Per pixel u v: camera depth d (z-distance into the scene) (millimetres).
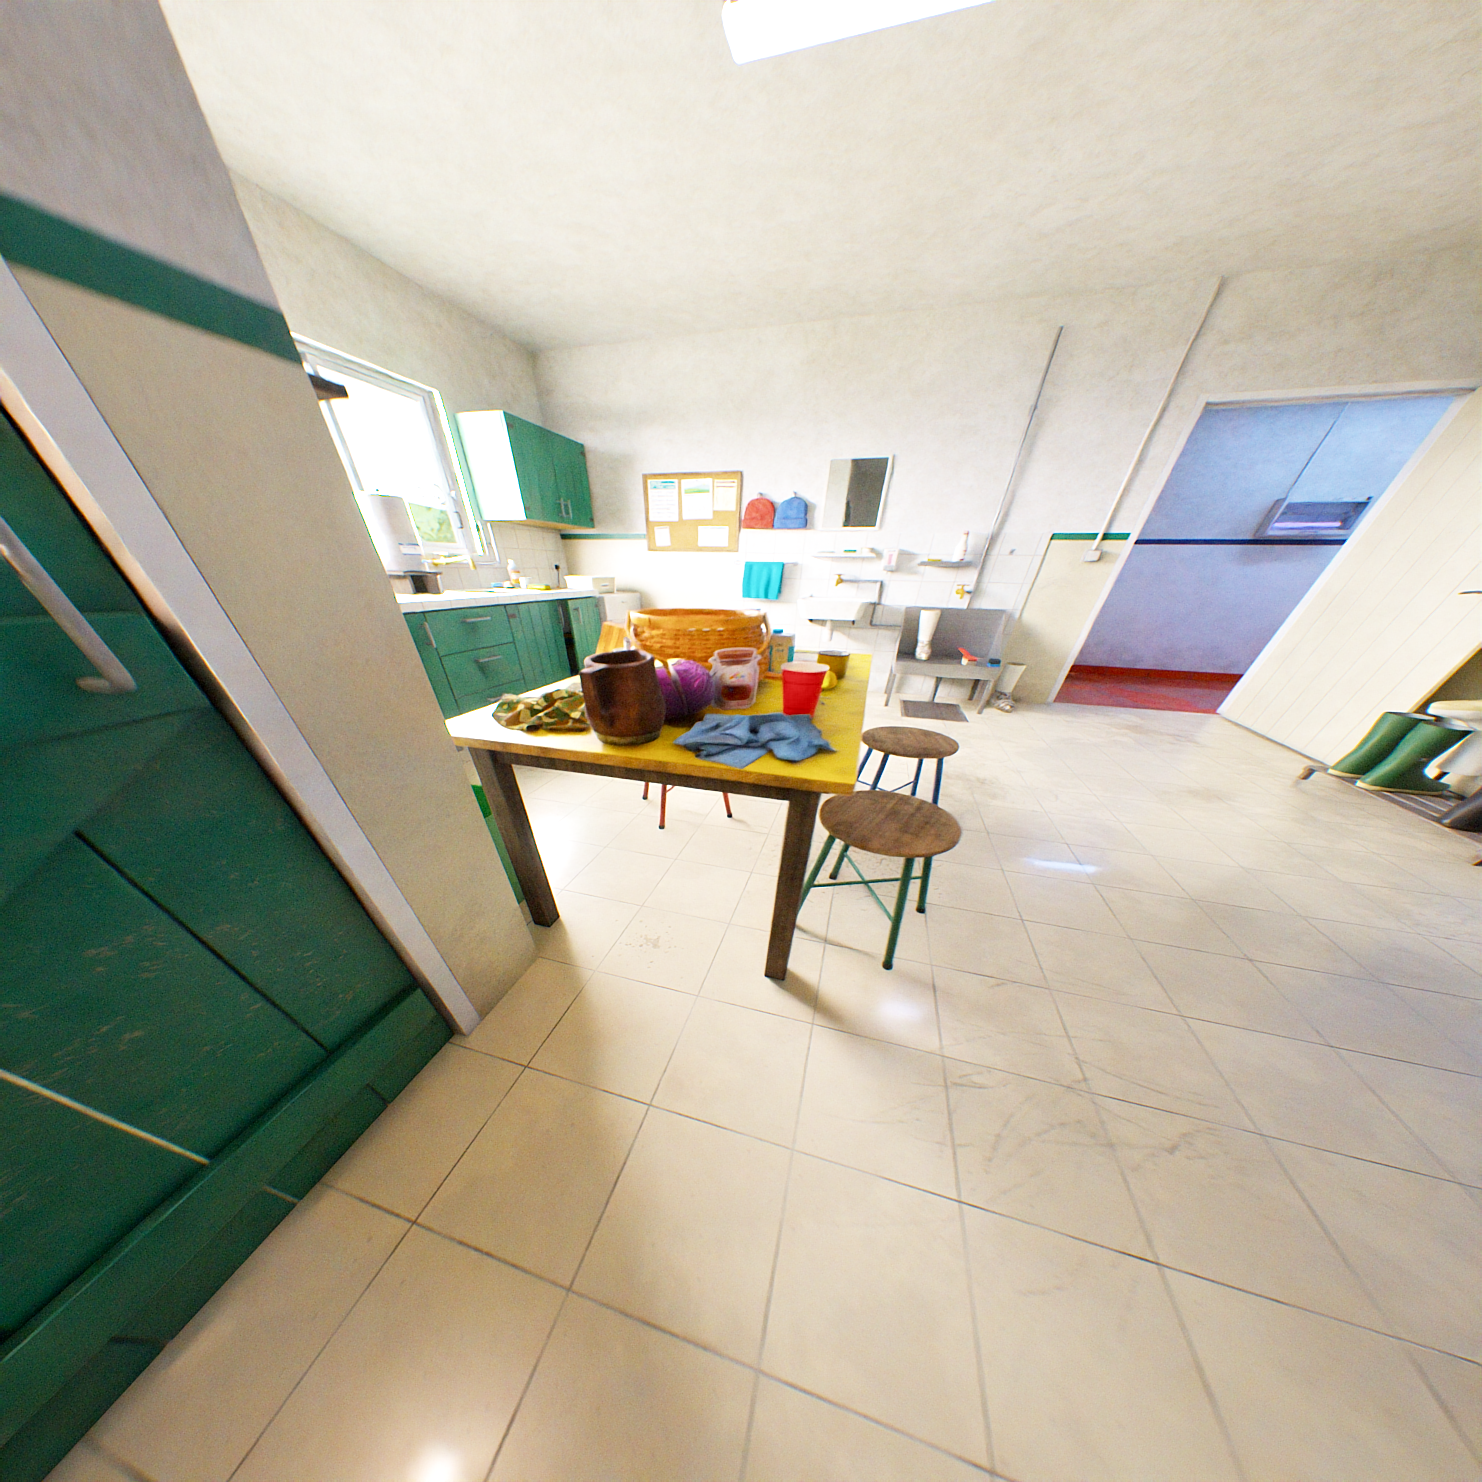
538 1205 683
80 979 421
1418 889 1408
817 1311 589
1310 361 2138
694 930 1204
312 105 1355
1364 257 1925
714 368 2718
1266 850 1596
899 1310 591
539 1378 538
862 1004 1007
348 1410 515
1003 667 3262
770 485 2988
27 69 300
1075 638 3041
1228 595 3761
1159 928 1237
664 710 772
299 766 535
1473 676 1992
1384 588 2244
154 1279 507
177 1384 530
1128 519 2627
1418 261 1917
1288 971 1108
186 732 454
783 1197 696
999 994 1036
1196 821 1777
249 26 1157
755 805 1843
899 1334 573
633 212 1745
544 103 1338
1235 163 1496
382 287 2074
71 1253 453
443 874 776
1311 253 1907
